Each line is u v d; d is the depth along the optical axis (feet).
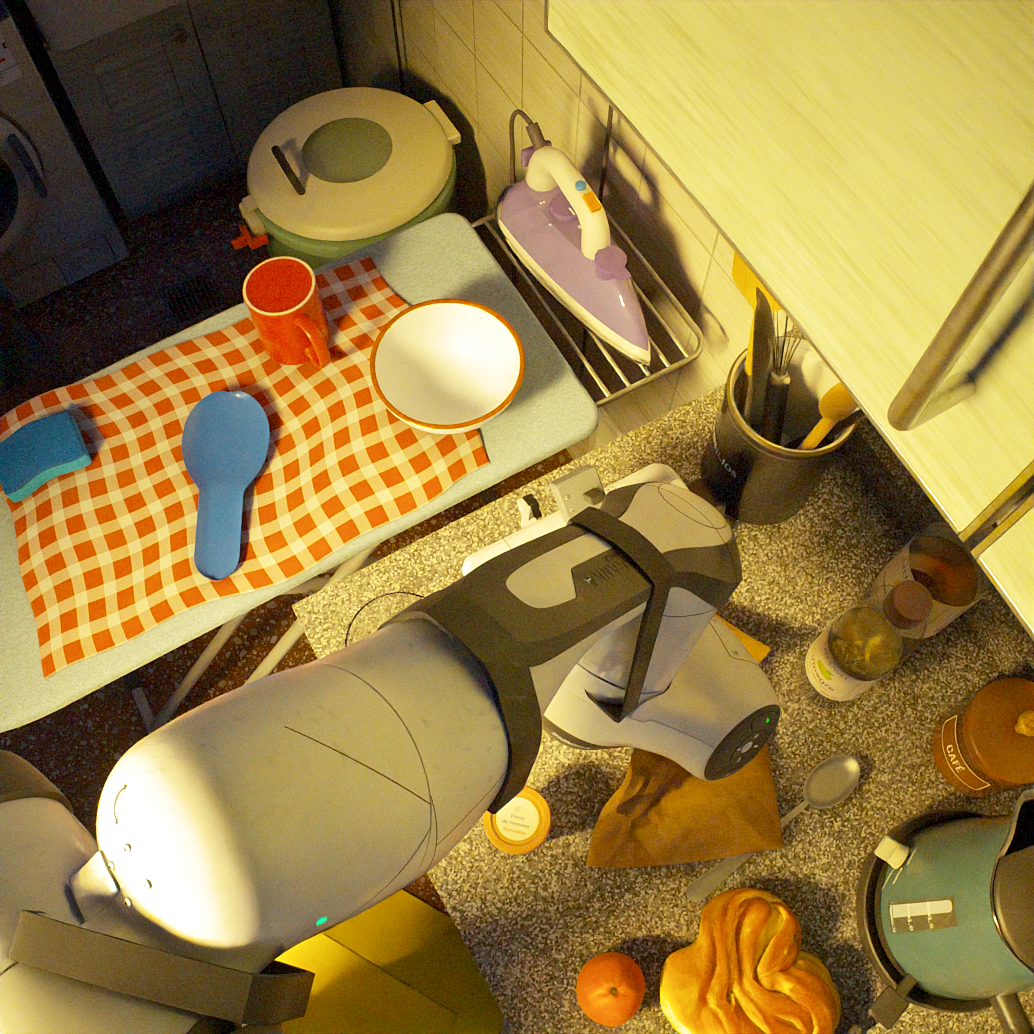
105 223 6.845
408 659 1.422
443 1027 2.969
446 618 1.441
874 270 1.145
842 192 1.127
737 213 1.361
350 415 3.530
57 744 5.787
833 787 2.865
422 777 1.302
